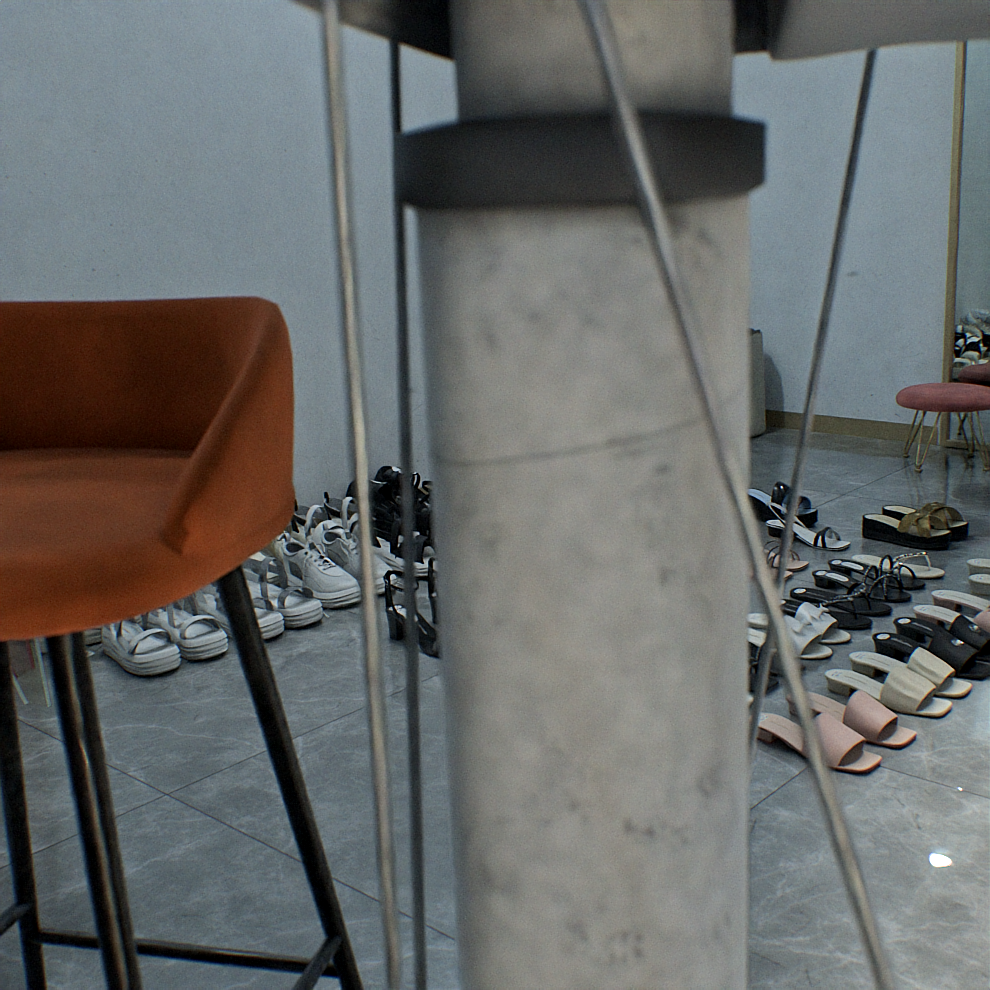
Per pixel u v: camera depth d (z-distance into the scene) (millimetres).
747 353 536
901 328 4463
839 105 4442
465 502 481
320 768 2204
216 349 1079
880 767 2120
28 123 2822
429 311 482
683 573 479
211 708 2478
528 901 512
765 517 3585
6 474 1031
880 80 4326
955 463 4185
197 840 1979
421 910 680
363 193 3572
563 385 455
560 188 431
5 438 1138
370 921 1743
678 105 454
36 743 2355
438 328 475
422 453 3885
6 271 2829
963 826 1922
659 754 491
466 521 483
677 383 460
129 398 1120
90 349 1125
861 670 2501
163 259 3122
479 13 453
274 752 1133
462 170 439
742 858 575
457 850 542
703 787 508
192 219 3169
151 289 3108
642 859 500
